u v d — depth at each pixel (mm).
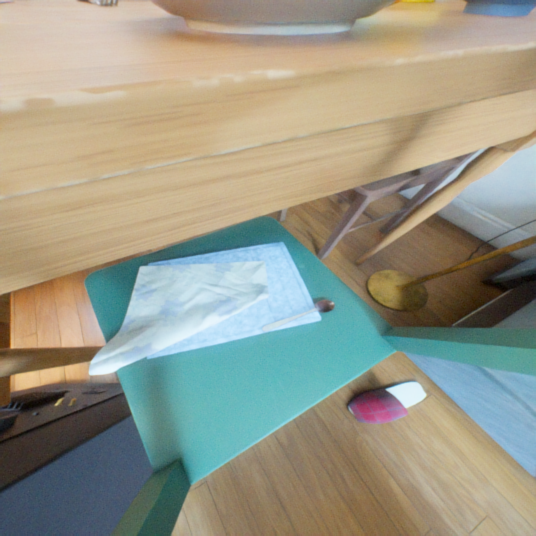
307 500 479
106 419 333
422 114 162
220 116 65
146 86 51
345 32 105
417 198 743
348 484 495
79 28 105
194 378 253
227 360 266
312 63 64
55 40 84
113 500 314
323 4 82
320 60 67
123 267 350
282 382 252
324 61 66
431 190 696
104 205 116
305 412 577
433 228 1018
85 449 264
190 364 263
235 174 137
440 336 202
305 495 484
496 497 485
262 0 79
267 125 74
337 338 283
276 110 71
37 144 52
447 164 560
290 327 292
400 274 833
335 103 78
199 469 206
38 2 216
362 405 559
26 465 213
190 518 462
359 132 150
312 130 85
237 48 77
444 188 446
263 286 322
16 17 132
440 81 90
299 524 458
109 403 414
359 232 996
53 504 224
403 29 113
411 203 774
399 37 96
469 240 972
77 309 752
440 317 745
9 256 120
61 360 337
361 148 168
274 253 366
